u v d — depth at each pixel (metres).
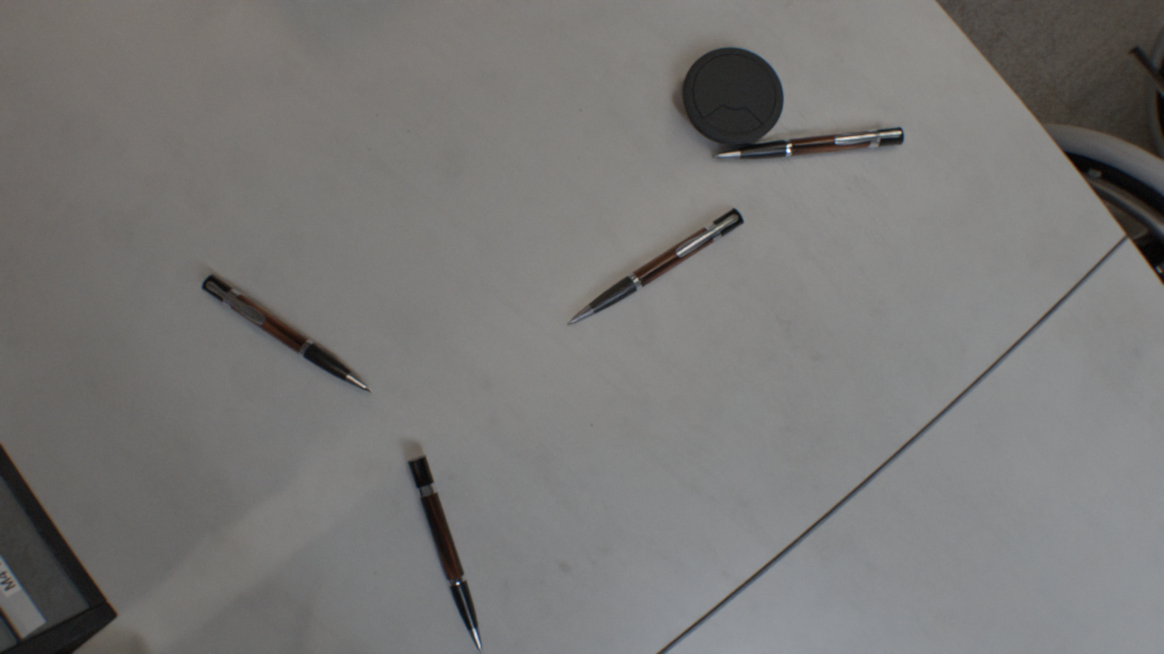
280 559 0.464
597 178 0.486
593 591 0.463
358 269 0.480
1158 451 0.472
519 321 0.478
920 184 0.487
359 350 0.476
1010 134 0.491
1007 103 0.493
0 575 0.381
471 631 0.452
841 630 0.461
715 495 0.469
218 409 0.472
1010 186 0.488
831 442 0.472
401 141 0.488
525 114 0.490
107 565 0.463
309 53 0.493
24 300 0.478
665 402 0.474
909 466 0.471
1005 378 0.476
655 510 0.468
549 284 0.480
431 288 0.480
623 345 0.477
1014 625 0.462
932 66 0.495
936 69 0.495
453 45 0.494
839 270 0.482
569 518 0.467
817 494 0.469
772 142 0.478
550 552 0.465
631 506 0.468
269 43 0.494
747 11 0.497
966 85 0.494
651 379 0.475
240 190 0.485
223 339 0.476
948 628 0.461
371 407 0.473
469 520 0.467
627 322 0.478
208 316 0.477
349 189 0.485
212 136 0.488
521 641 0.460
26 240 0.481
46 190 0.485
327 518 0.466
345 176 0.486
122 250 0.481
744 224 0.484
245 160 0.487
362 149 0.487
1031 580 0.464
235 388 0.473
